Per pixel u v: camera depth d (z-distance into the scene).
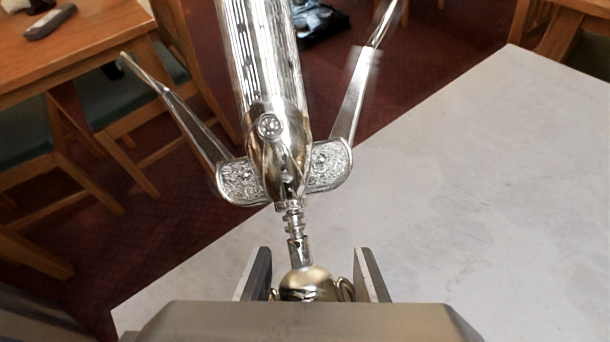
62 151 1.075
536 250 0.360
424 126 0.499
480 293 0.340
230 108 1.714
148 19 0.803
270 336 0.088
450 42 1.842
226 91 1.813
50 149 1.034
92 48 0.763
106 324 1.079
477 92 0.531
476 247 0.371
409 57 1.799
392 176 0.448
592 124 0.460
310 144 0.154
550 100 0.500
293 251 0.156
